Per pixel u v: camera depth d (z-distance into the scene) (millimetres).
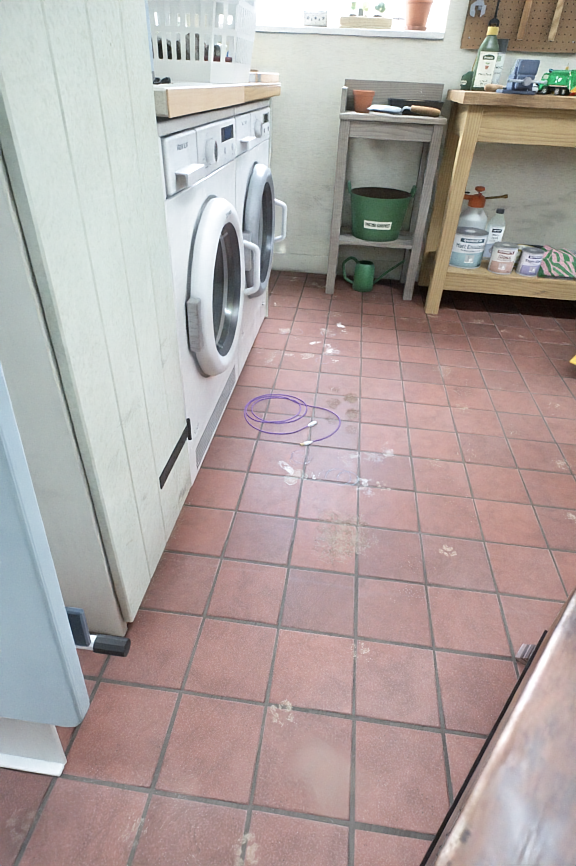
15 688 668
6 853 719
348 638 1018
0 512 503
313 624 1040
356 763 833
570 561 1206
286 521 1276
